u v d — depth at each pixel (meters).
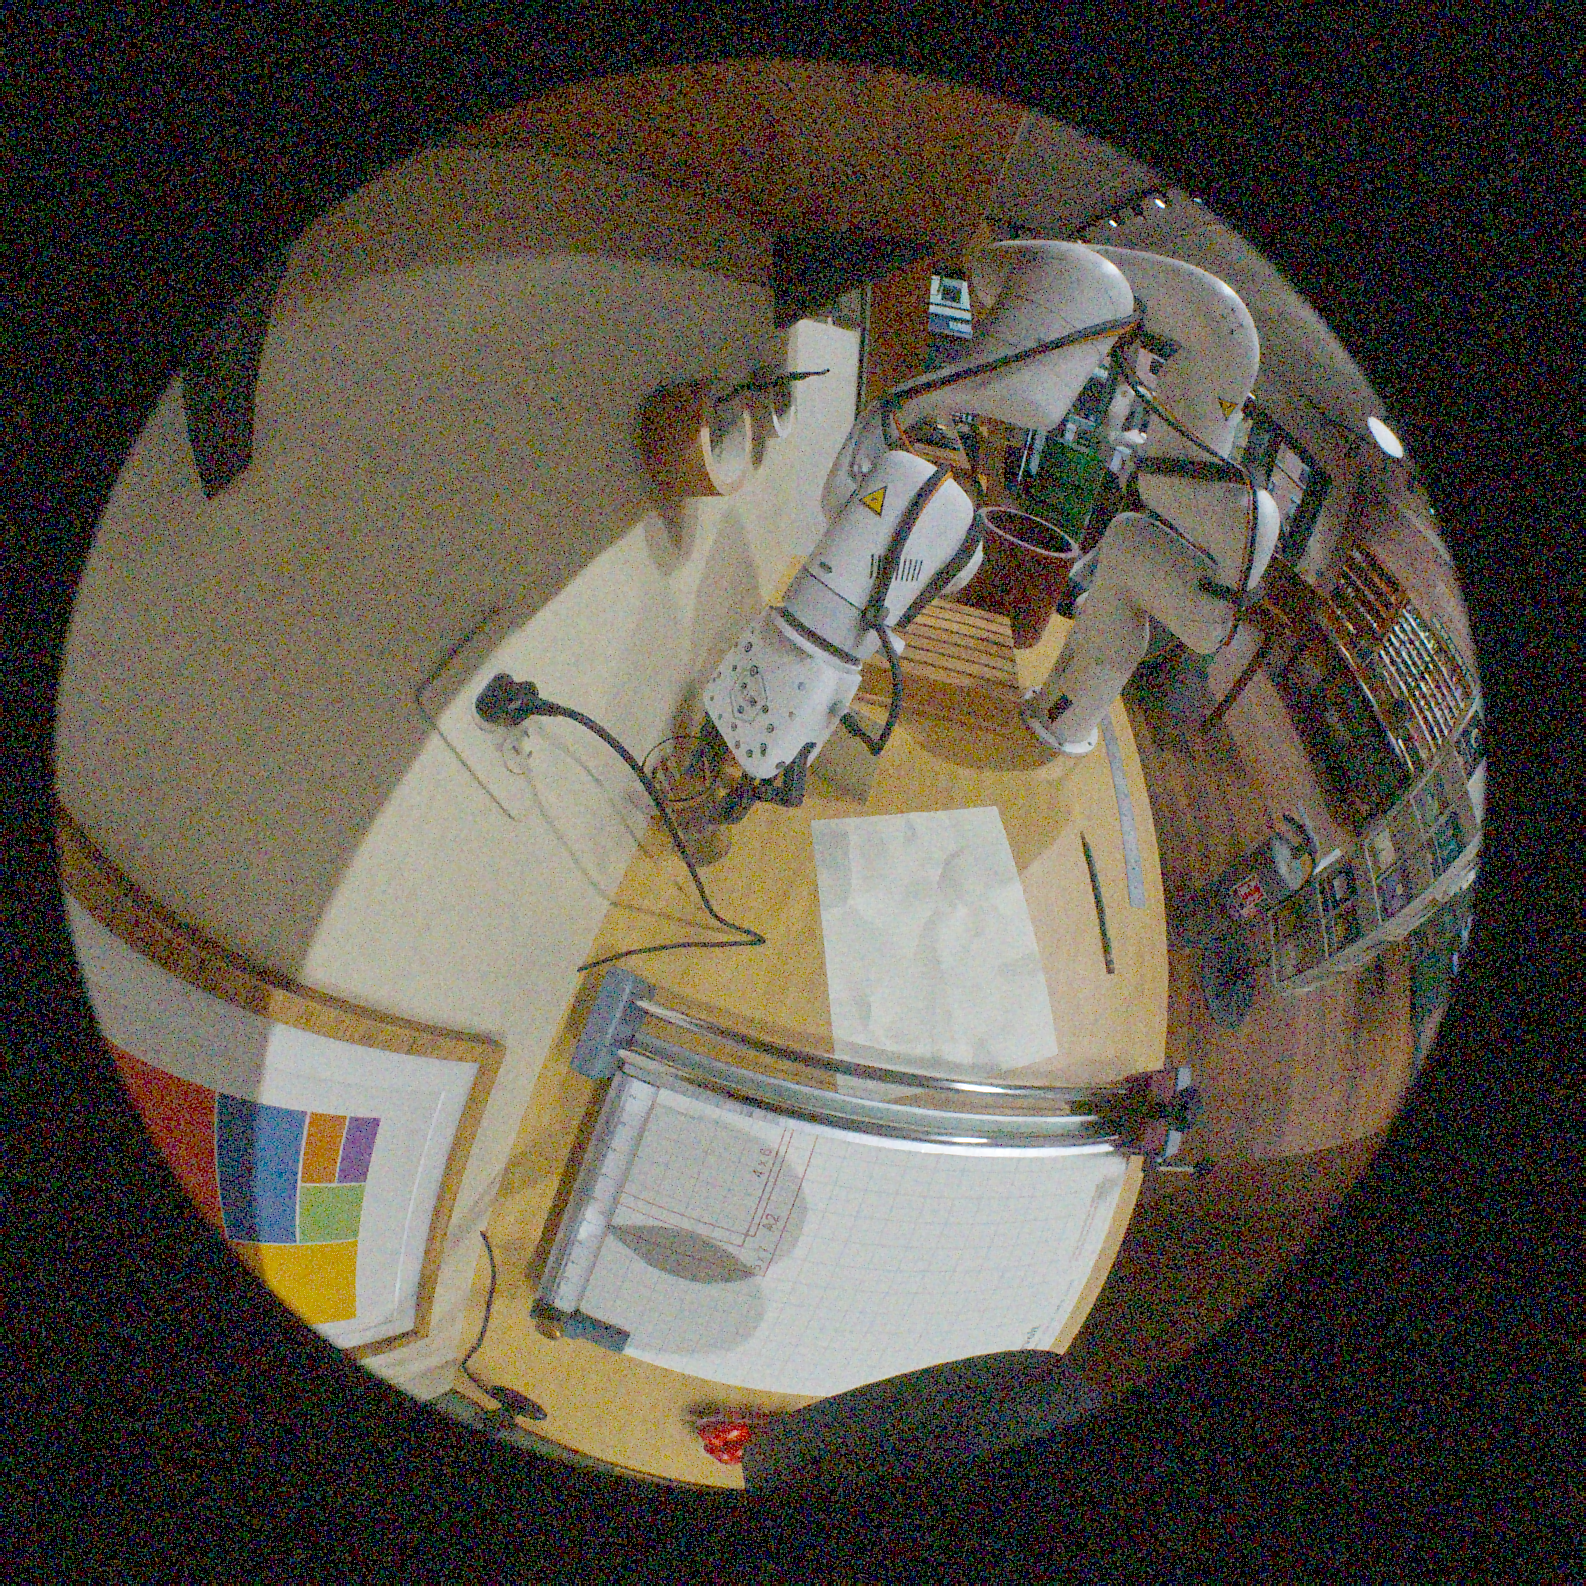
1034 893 0.401
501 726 0.217
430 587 0.149
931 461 1.322
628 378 0.211
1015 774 0.488
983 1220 0.200
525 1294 0.153
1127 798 0.461
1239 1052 0.779
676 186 0.104
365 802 0.140
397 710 0.150
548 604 0.233
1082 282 0.092
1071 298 0.106
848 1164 0.246
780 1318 0.156
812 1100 0.280
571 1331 0.116
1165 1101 0.194
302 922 0.106
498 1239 0.191
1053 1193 0.201
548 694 0.258
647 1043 0.306
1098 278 0.083
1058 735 0.504
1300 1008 0.751
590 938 0.377
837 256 0.265
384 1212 0.095
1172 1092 0.197
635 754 0.396
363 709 0.131
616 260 0.132
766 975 0.368
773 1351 0.129
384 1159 0.115
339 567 0.100
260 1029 0.067
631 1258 0.189
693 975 0.368
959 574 0.296
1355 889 0.393
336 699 0.116
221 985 0.051
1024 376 0.166
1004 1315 0.124
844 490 0.292
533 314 0.117
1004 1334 0.106
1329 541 1.711
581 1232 0.193
